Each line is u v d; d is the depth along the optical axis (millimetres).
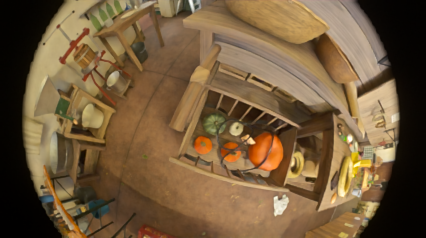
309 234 649
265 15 131
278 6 96
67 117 369
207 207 929
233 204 955
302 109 1070
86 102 844
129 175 930
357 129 164
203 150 718
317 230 643
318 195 325
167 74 1280
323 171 385
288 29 137
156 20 938
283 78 537
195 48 1436
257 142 685
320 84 172
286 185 651
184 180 993
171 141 1083
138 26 1135
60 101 297
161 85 1234
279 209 925
